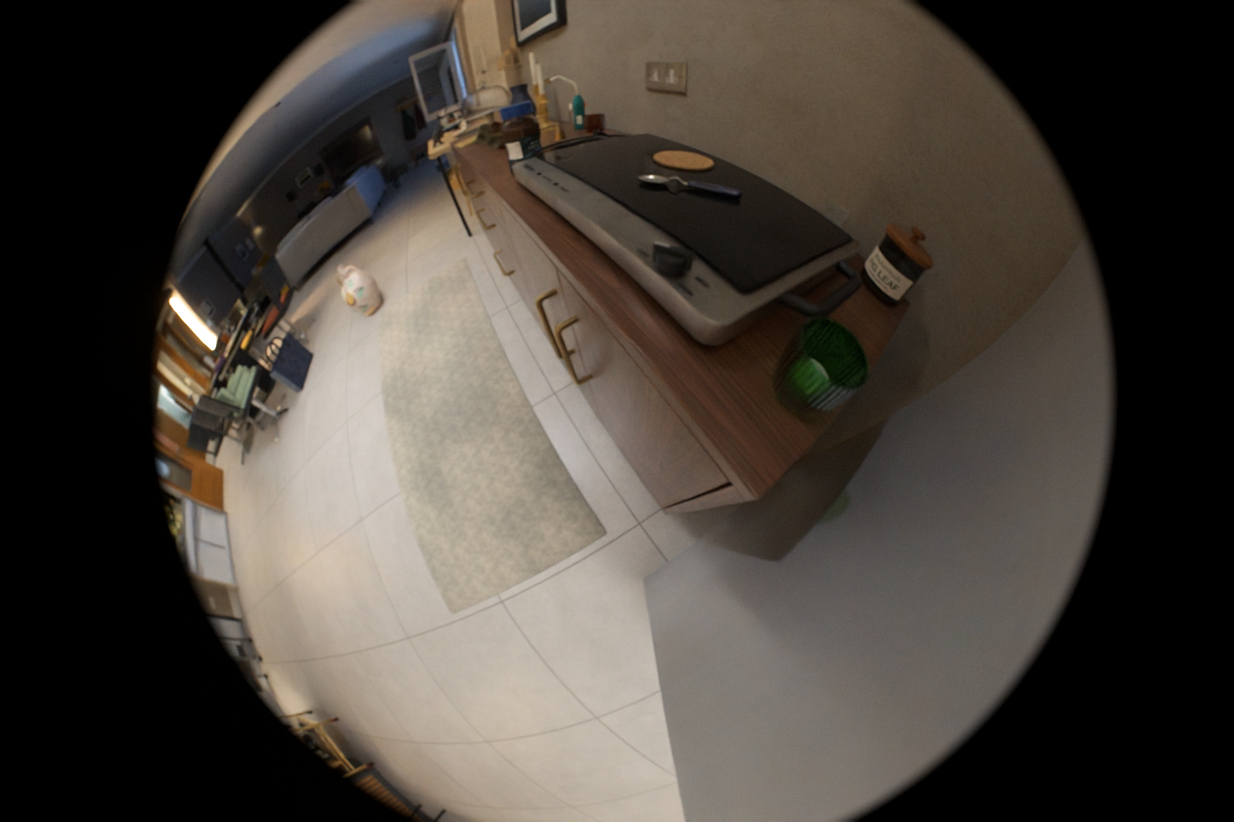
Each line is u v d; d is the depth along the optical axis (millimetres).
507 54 564
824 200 343
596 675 631
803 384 207
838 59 115
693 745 87
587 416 1066
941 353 278
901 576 123
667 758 408
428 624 654
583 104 562
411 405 1073
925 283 258
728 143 416
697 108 396
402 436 1004
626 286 276
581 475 967
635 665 655
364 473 915
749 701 114
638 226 257
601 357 382
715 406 218
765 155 374
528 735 449
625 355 282
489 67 852
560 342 397
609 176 314
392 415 1048
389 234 1950
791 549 344
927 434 250
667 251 209
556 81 620
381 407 1071
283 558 552
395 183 2821
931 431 244
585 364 535
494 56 710
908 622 78
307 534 698
